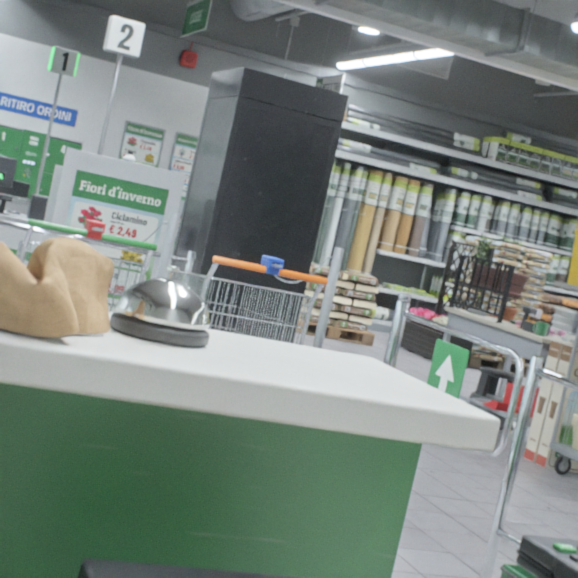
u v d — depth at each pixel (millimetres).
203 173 5938
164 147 13782
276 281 5808
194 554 920
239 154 5642
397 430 857
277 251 5787
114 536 893
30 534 869
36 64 13109
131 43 7105
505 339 7797
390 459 972
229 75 5816
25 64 13065
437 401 910
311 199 5814
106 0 13291
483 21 9613
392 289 14643
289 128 5717
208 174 5842
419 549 4594
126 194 5746
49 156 12865
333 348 11364
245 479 926
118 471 887
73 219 5668
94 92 13390
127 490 892
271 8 12678
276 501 939
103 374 770
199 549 920
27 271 770
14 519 863
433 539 4800
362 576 978
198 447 908
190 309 896
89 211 5691
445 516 5257
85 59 13299
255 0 12907
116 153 13584
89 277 837
